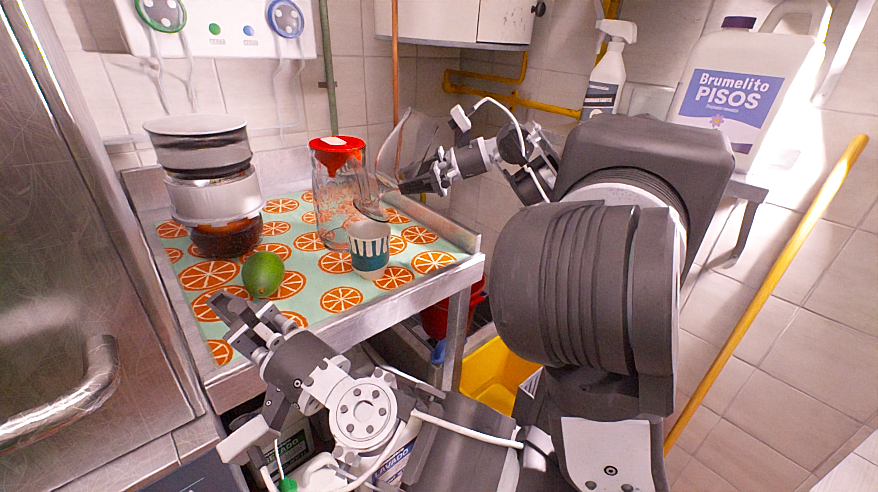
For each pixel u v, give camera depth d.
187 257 0.722
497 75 1.250
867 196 0.703
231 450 0.279
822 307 0.802
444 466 0.278
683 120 0.736
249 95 0.945
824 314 0.803
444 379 1.004
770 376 0.917
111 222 0.305
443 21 0.811
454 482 0.272
